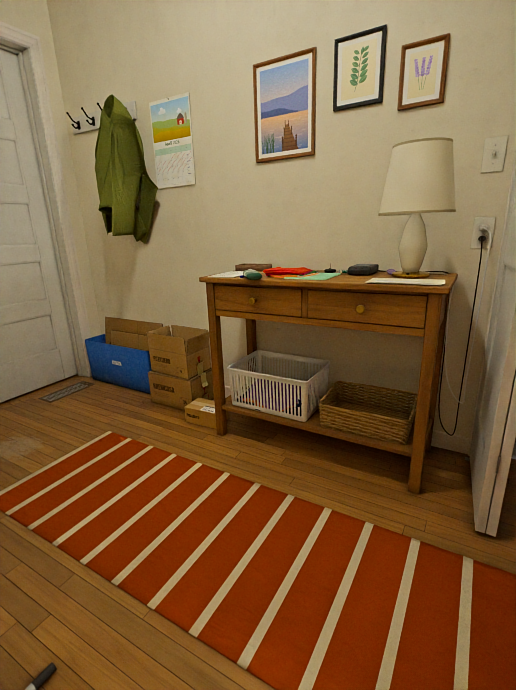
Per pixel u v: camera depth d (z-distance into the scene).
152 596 1.071
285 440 1.840
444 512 1.346
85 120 2.277
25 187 2.321
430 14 1.330
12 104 2.203
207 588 1.089
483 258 1.450
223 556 1.194
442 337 1.538
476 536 1.239
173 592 1.081
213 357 1.779
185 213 2.110
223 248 2.045
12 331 2.371
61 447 1.853
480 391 1.522
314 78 1.566
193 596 1.067
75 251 2.530
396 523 1.305
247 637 0.954
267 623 0.986
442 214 1.479
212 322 1.723
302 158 1.696
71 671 0.898
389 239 1.603
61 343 2.654
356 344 1.809
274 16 1.592
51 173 2.345
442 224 1.489
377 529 1.277
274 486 1.515
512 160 1.326
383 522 1.312
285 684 0.853
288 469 1.619
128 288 2.519
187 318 2.322
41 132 2.283
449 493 1.440
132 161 2.102
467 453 1.675
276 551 1.205
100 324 2.781
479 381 1.563
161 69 1.936
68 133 2.404
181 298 2.301
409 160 1.249
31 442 1.907
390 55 1.423
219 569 1.149
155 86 1.982
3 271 2.283
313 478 1.555
